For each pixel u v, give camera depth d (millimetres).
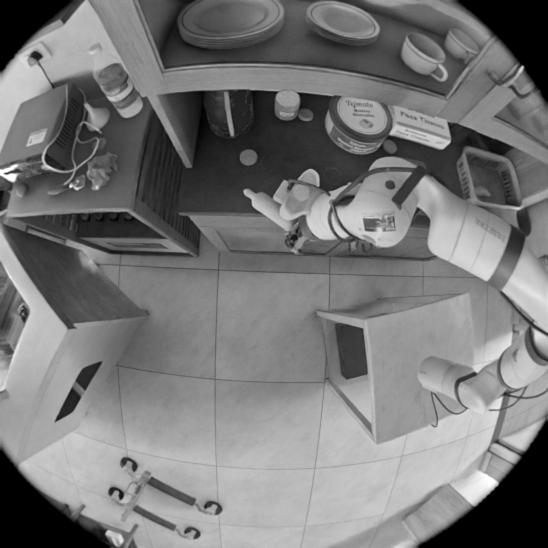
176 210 1113
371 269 1608
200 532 1324
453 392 553
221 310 1575
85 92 742
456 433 1461
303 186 449
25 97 648
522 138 382
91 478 1392
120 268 1598
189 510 1387
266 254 1530
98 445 1441
